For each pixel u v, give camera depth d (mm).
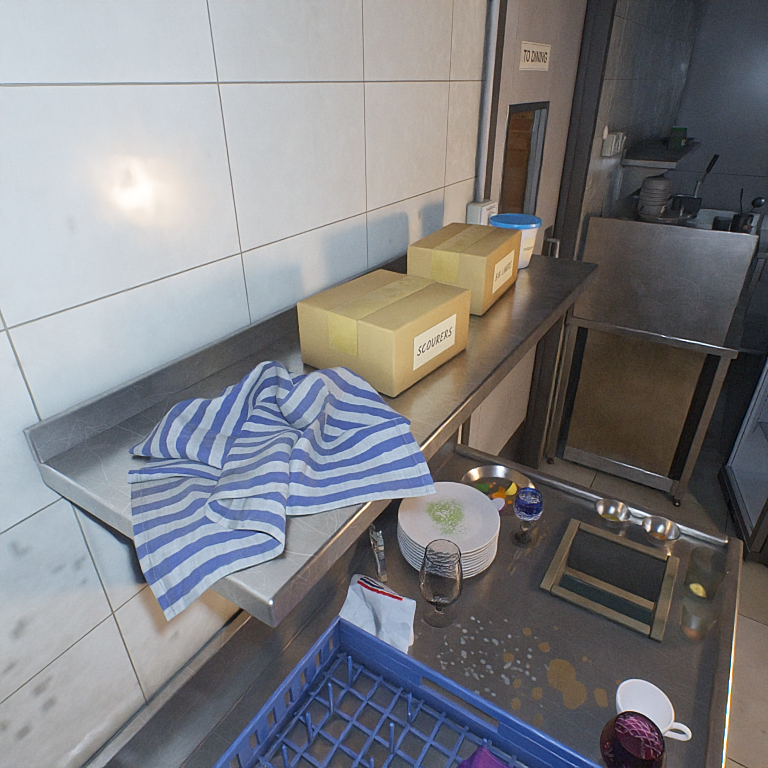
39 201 502
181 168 618
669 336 2290
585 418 2727
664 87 3157
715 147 3870
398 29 890
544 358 2529
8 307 503
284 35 694
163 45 563
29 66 467
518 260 1023
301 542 460
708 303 2161
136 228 590
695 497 2667
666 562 1209
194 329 694
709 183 3977
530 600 1134
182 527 472
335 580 1151
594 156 2195
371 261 1002
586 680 983
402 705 944
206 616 864
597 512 1312
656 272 2216
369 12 820
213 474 526
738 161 3833
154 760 802
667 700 889
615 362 2524
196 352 691
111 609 698
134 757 764
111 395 602
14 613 587
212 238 681
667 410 2487
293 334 835
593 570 1337
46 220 511
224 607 898
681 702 947
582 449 2810
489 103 1201
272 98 704
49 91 485
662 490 2713
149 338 641
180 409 584
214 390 685
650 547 1260
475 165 1273
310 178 804
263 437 565
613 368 2542
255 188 719
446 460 1546
